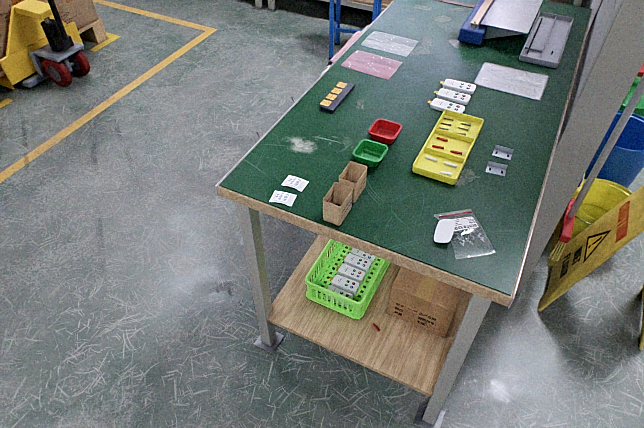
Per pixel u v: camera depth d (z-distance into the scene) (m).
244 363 1.666
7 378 1.631
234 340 1.726
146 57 3.122
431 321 1.503
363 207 1.098
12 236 2.069
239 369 1.651
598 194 1.995
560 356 1.680
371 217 1.076
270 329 1.638
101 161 2.409
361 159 1.183
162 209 2.177
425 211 1.089
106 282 1.902
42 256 1.993
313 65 3.046
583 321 1.775
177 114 2.685
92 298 1.851
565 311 1.805
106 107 2.733
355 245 1.052
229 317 1.791
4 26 2.681
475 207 1.097
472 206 1.099
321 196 1.123
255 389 1.602
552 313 1.799
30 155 2.442
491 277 0.962
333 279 1.647
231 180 1.162
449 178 1.136
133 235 2.071
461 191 1.133
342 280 1.643
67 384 1.616
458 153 1.217
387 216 1.078
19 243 2.042
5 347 1.710
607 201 1.990
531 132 1.289
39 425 1.524
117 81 2.923
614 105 1.237
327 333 1.544
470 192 1.131
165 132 2.571
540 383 1.613
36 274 1.930
